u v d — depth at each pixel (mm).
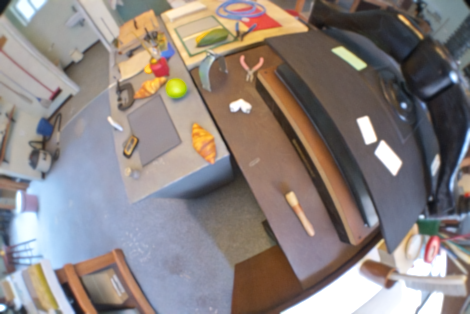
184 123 480
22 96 708
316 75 255
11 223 997
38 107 1091
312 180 407
